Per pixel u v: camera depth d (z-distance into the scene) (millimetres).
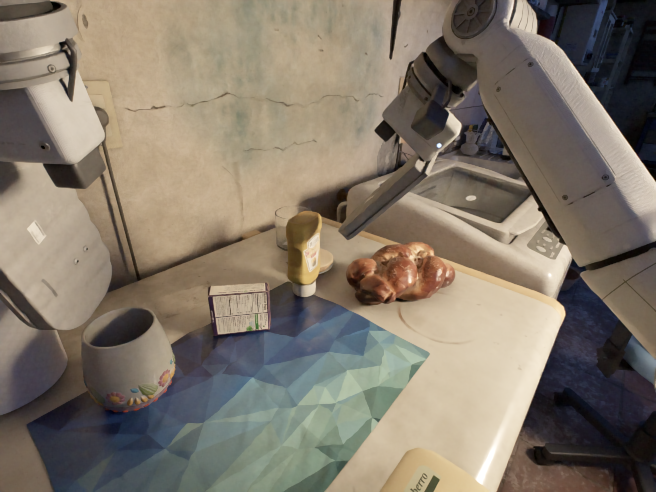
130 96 674
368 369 486
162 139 745
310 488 347
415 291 617
